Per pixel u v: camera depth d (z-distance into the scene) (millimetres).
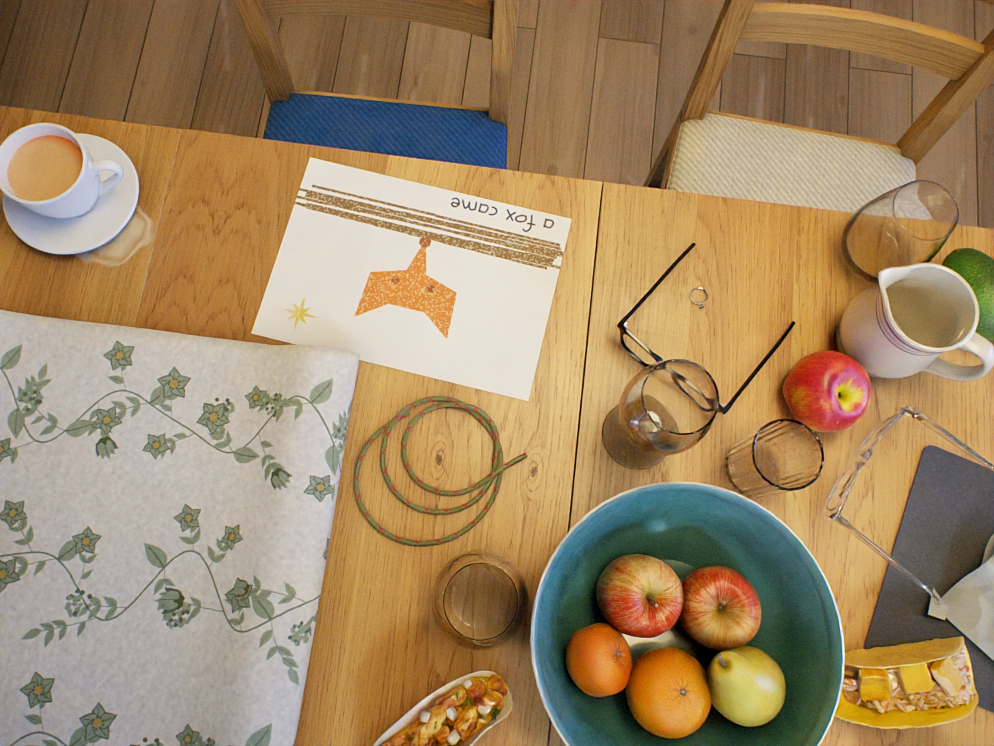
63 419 814
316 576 769
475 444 831
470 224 888
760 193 1236
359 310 861
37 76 1750
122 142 900
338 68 1778
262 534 772
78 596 774
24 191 811
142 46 1776
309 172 898
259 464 795
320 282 867
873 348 791
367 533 806
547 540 810
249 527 781
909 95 1806
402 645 781
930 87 1813
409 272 873
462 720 719
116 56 1768
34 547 784
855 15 1081
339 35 1798
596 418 841
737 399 851
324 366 804
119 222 859
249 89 1759
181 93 1752
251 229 880
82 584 777
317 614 786
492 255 881
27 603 771
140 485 801
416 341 854
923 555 814
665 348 862
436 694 724
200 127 1734
